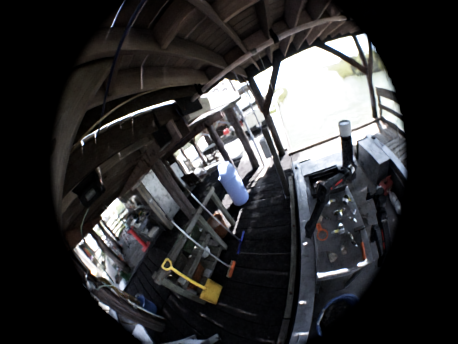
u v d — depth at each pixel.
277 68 2.426
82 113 0.218
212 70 1.647
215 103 2.256
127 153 1.132
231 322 0.897
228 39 1.145
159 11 0.366
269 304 0.939
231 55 1.487
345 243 0.525
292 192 2.164
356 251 0.415
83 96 0.208
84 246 2.906
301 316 0.463
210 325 0.916
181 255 1.424
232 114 3.345
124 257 3.511
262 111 3.131
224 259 1.881
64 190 0.316
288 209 2.018
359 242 0.437
